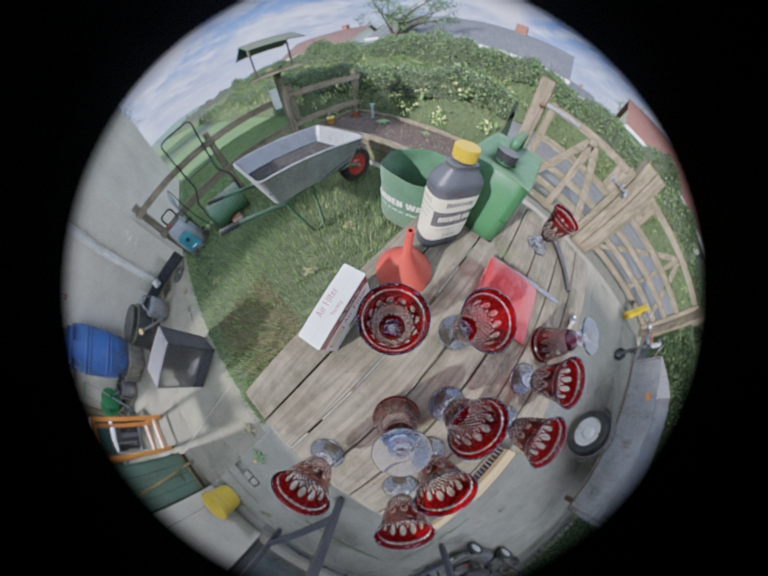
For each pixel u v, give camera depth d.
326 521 0.463
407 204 1.066
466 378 0.309
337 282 0.275
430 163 1.143
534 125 0.847
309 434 0.274
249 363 0.975
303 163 0.811
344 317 0.283
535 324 0.343
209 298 1.182
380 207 1.350
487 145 0.284
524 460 0.703
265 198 1.499
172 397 0.830
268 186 0.756
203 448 0.702
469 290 0.371
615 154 0.403
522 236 0.423
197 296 1.135
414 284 0.351
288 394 0.303
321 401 0.299
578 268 0.387
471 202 0.285
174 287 1.243
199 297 1.188
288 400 0.298
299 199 1.508
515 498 0.562
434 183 0.252
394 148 1.389
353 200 1.464
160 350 0.576
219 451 0.725
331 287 0.272
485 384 0.302
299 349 0.335
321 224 1.348
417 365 0.322
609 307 1.050
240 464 0.734
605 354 0.891
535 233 0.428
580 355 0.935
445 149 1.392
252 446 0.792
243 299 1.167
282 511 0.577
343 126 1.640
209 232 1.444
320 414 0.290
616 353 0.840
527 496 0.542
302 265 1.255
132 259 0.736
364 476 0.241
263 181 0.693
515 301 0.346
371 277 0.385
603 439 0.361
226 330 1.081
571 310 0.342
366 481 0.236
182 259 1.370
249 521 0.447
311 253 1.288
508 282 0.348
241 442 0.791
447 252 0.403
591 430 0.511
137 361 0.780
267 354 1.026
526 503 0.507
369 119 1.702
